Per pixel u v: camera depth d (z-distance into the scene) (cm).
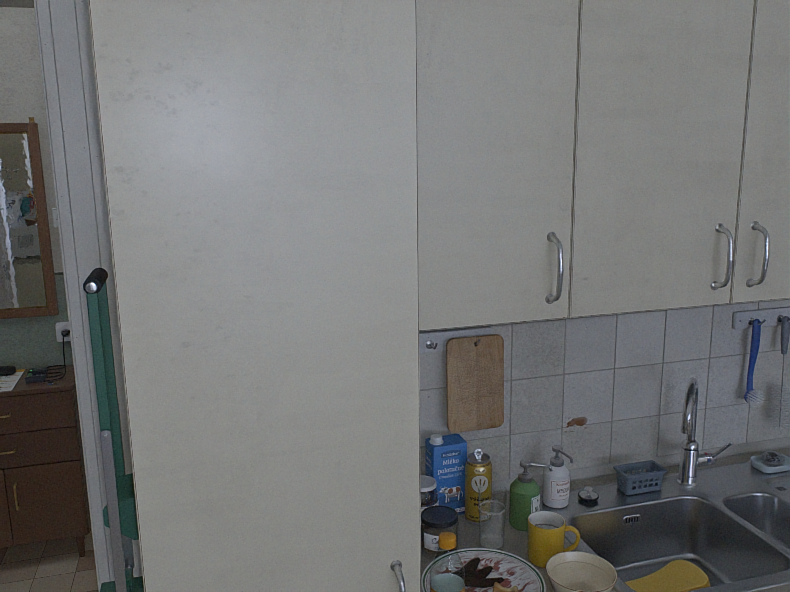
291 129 103.4
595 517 180.5
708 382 204.5
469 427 179.9
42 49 142.4
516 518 171.7
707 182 152.5
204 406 107.6
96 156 147.7
